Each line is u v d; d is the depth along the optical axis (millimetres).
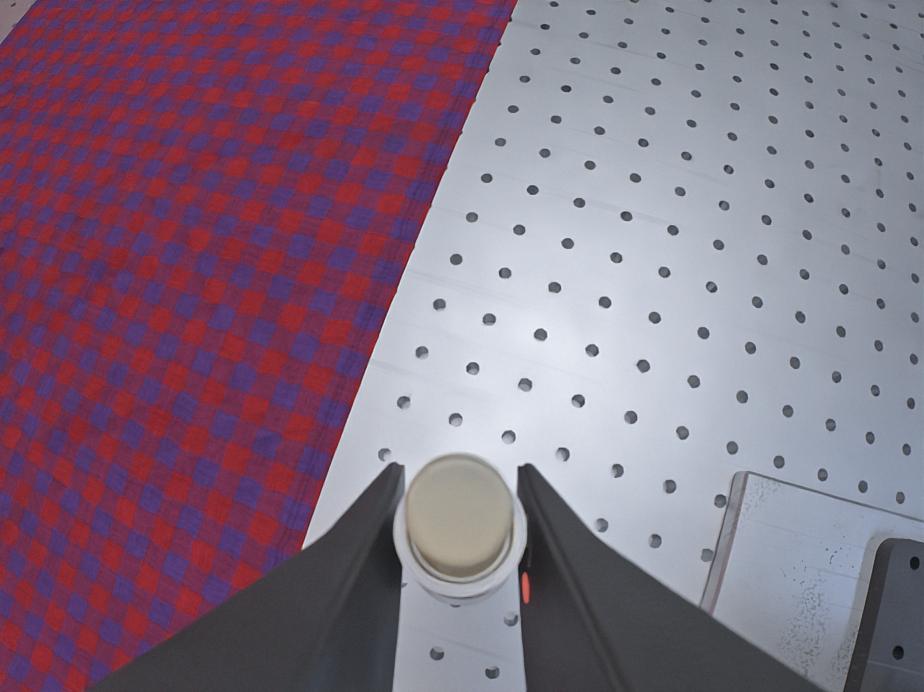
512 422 224
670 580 201
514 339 235
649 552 205
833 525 190
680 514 209
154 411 233
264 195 264
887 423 212
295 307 244
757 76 274
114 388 238
